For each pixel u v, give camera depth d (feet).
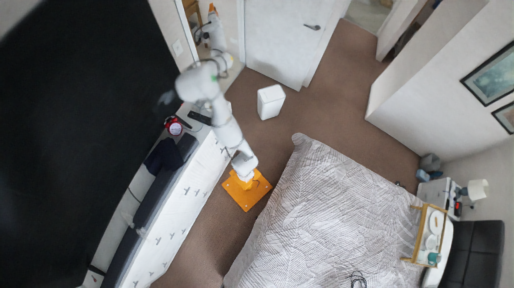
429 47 3.508
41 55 0.794
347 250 3.671
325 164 4.344
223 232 5.589
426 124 5.152
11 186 0.804
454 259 3.188
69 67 1.101
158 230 3.144
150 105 2.517
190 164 3.211
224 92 7.360
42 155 1.104
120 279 2.240
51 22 0.744
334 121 7.071
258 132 6.810
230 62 2.389
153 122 2.771
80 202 1.781
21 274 0.883
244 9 5.235
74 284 1.804
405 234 3.749
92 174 1.890
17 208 0.877
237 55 7.975
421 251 2.978
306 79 7.160
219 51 2.468
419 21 6.710
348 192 4.150
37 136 1.005
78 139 1.518
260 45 6.254
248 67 7.862
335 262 3.578
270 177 6.261
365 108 7.365
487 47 1.958
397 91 5.002
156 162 2.951
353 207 3.982
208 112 3.527
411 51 4.602
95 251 2.291
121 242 2.408
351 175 4.304
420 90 4.344
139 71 1.998
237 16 5.638
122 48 1.582
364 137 6.878
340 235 3.785
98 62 1.387
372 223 3.892
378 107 6.139
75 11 0.882
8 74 0.595
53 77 0.984
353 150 6.672
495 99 2.485
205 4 5.909
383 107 5.976
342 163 4.420
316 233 3.857
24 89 0.759
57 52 0.921
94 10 1.039
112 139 2.056
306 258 3.652
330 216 3.854
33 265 1.053
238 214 5.810
